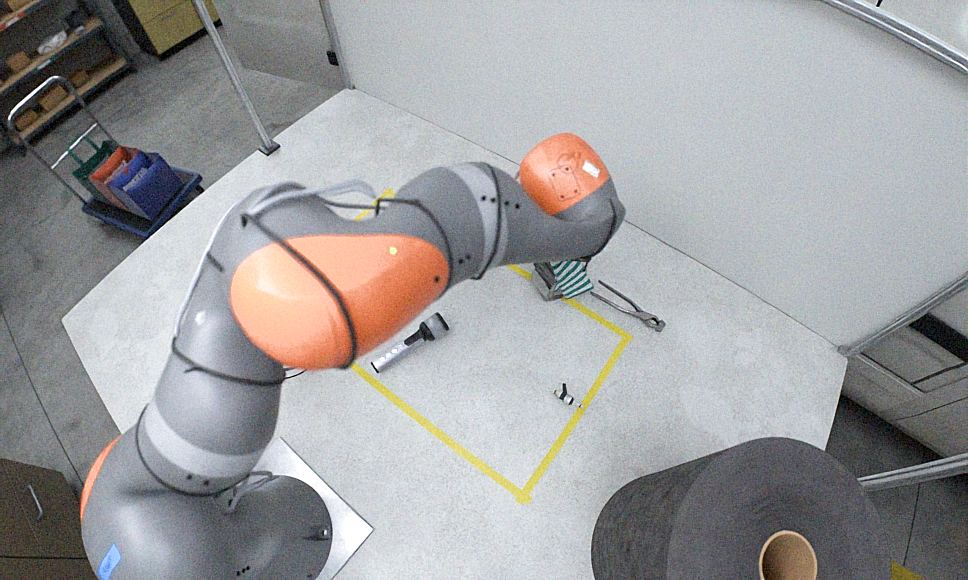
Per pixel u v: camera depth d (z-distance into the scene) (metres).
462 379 0.926
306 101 2.721
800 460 0.448
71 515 1.195
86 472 1.440
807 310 0.933
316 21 1.501
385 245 0.346
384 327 0.345
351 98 1.487
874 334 0.824
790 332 0.962
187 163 2.442
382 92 1.436
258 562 0.516
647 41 0.748
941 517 1.256
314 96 2.748
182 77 3.053
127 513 0.373
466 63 1.094
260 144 2.496
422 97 1.321
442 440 0.855
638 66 0.800
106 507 0.367
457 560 0.732
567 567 0.720
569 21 0.820
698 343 0.956
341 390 0.914
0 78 2.316
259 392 0.386
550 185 0.539
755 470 0.447
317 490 0.786
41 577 0.855
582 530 0.755
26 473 1.150
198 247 1.136
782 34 0.578
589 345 0.962
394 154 1.311
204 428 0.343
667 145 0.894
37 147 2.718
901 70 0.486
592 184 0.539
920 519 1.267
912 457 1.406
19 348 1.747
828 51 0.546
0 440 1.479
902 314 0.747
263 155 1.336
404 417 0.882
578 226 0.513
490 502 0.789
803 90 0.618
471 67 1.094
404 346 0.930
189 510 0.419
